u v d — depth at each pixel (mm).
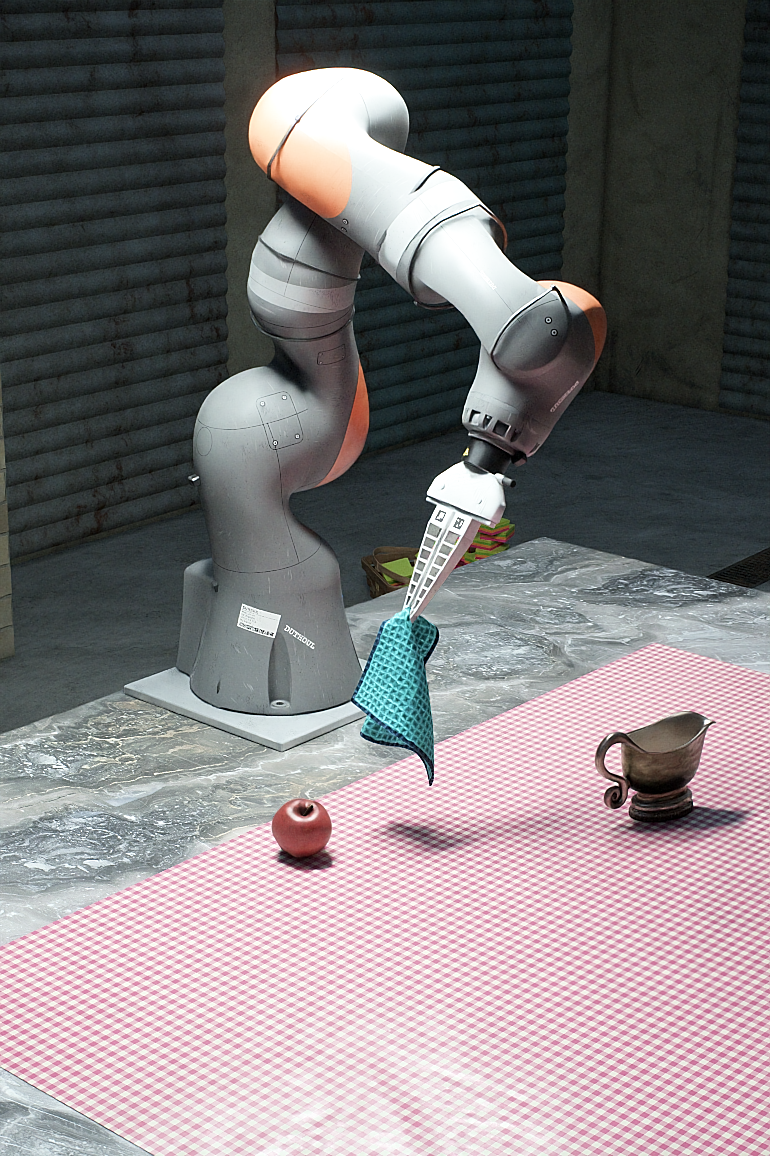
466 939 2052
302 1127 1727
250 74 6243
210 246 6249
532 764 2484
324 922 2083
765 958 2023
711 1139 1718
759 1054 1850
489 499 2196
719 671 2806
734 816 2347
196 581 2698
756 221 7582
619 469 7036
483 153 7280
